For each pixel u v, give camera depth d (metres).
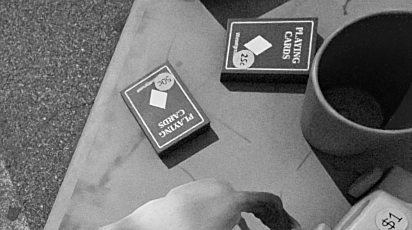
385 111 0.332
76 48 1.303
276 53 0.358
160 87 0.382
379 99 0.335
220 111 0.382
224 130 0.377
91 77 1.268
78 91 1.272
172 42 0.409
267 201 0.258
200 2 0.408
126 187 0.395
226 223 0.249
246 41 0.367
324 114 0.274
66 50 1.313
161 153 0.376
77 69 1.288
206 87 0.390
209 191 0.252
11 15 1.403
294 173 0.353
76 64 1.292
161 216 0.255
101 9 1.303
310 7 0.375
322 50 0.272
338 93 0.347
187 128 0.368
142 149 0.397
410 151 0.331
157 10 0.420
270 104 0.370
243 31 0.370
